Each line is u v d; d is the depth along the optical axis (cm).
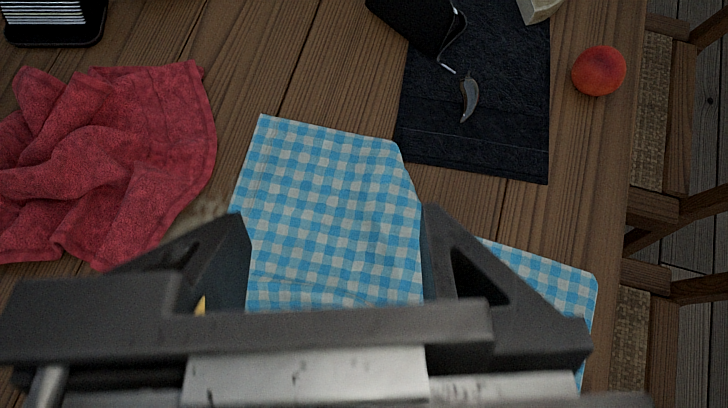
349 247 50.7
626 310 80.5
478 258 12.2
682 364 122.0
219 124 55.0
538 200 53.6
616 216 53.3
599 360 48.3
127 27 58.6
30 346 8.4
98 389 9.4
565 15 61.9
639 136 91.1
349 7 60.9
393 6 56.7
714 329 125.1
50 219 49.2
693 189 137.7
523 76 58.2
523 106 56.8
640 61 60.1
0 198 47.3
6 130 50.0
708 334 124.7
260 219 51.3
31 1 54.6
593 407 7.3
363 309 8.6
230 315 8.6
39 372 8.5
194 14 59.6
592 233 52.6
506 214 52.9
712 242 132.8
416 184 53.6
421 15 54.8
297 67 57.8
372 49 59.0
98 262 47.7
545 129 56.0
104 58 57.1
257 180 52.7
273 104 56.1
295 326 8.4
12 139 49.9
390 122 55.9
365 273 49.8
